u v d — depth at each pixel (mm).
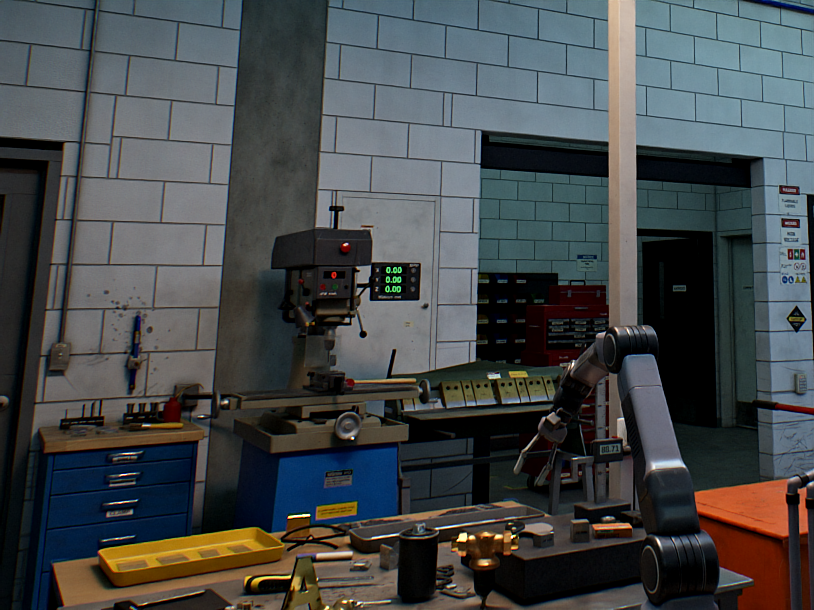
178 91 4706
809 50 7129
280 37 5024
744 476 7727
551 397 4927
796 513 1559
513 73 5735
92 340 4341
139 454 3913
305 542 2323
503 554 1942
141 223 4527
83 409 4173
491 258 9445
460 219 5398
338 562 2240
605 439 2221
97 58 4538
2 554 4047
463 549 1838
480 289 9316
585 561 1938
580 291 7574
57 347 4225
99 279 4395
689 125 6397
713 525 2383
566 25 5996
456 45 5561
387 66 5311
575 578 1921
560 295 7479
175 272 4569
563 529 2104
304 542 2322
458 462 4815
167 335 4507
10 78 4336
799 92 7002
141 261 4499
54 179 4358
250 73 4911
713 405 10596
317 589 1841
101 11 4587
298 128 4997
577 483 7467
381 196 5165
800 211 6813
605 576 1957
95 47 4541
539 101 5801
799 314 6650
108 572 2120
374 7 5326
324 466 3781
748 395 10514
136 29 4650
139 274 4485
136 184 4540
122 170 4518
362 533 2424
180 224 4620
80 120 4458
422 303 5193
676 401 11060
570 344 7376
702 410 10734
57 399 4235
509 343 9389
